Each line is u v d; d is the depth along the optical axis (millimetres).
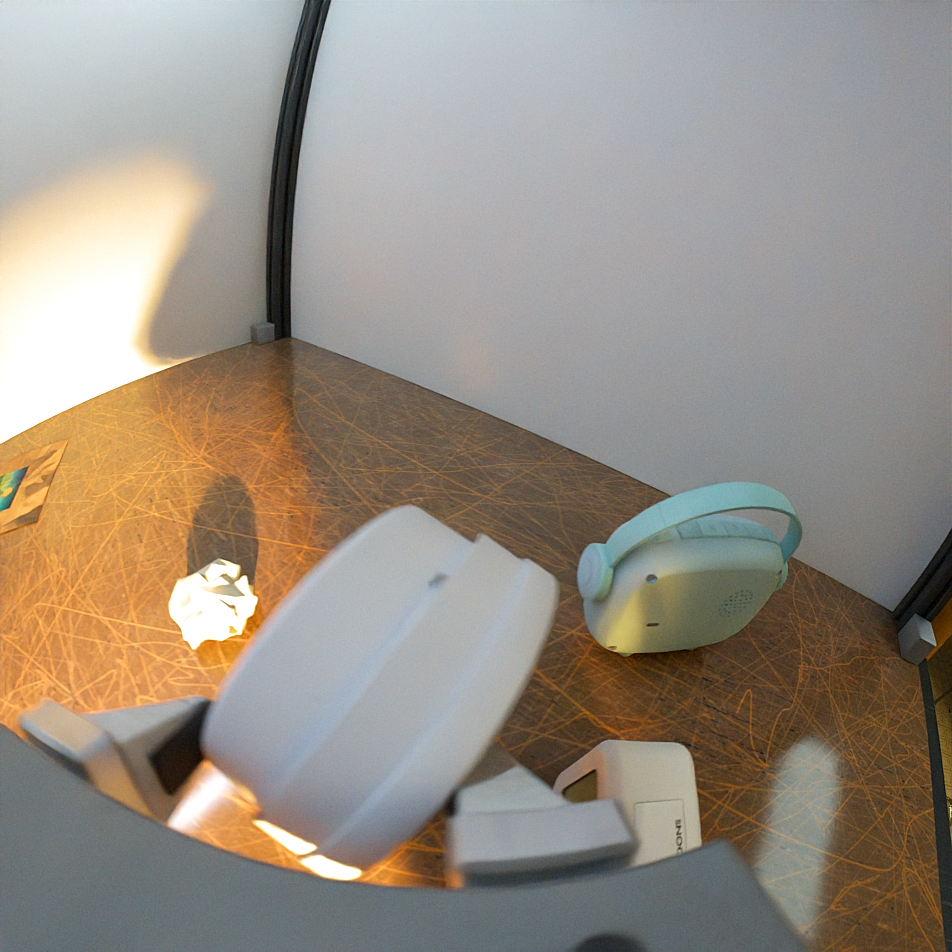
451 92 375
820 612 301
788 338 304
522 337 482
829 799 141
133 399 485
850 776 150
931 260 166
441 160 433
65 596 199
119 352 496
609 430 464
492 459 462
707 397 380
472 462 452
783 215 255
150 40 208
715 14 165
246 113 449
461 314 519
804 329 290
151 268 481
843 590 328
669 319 373
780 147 220
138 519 294
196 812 124
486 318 500
